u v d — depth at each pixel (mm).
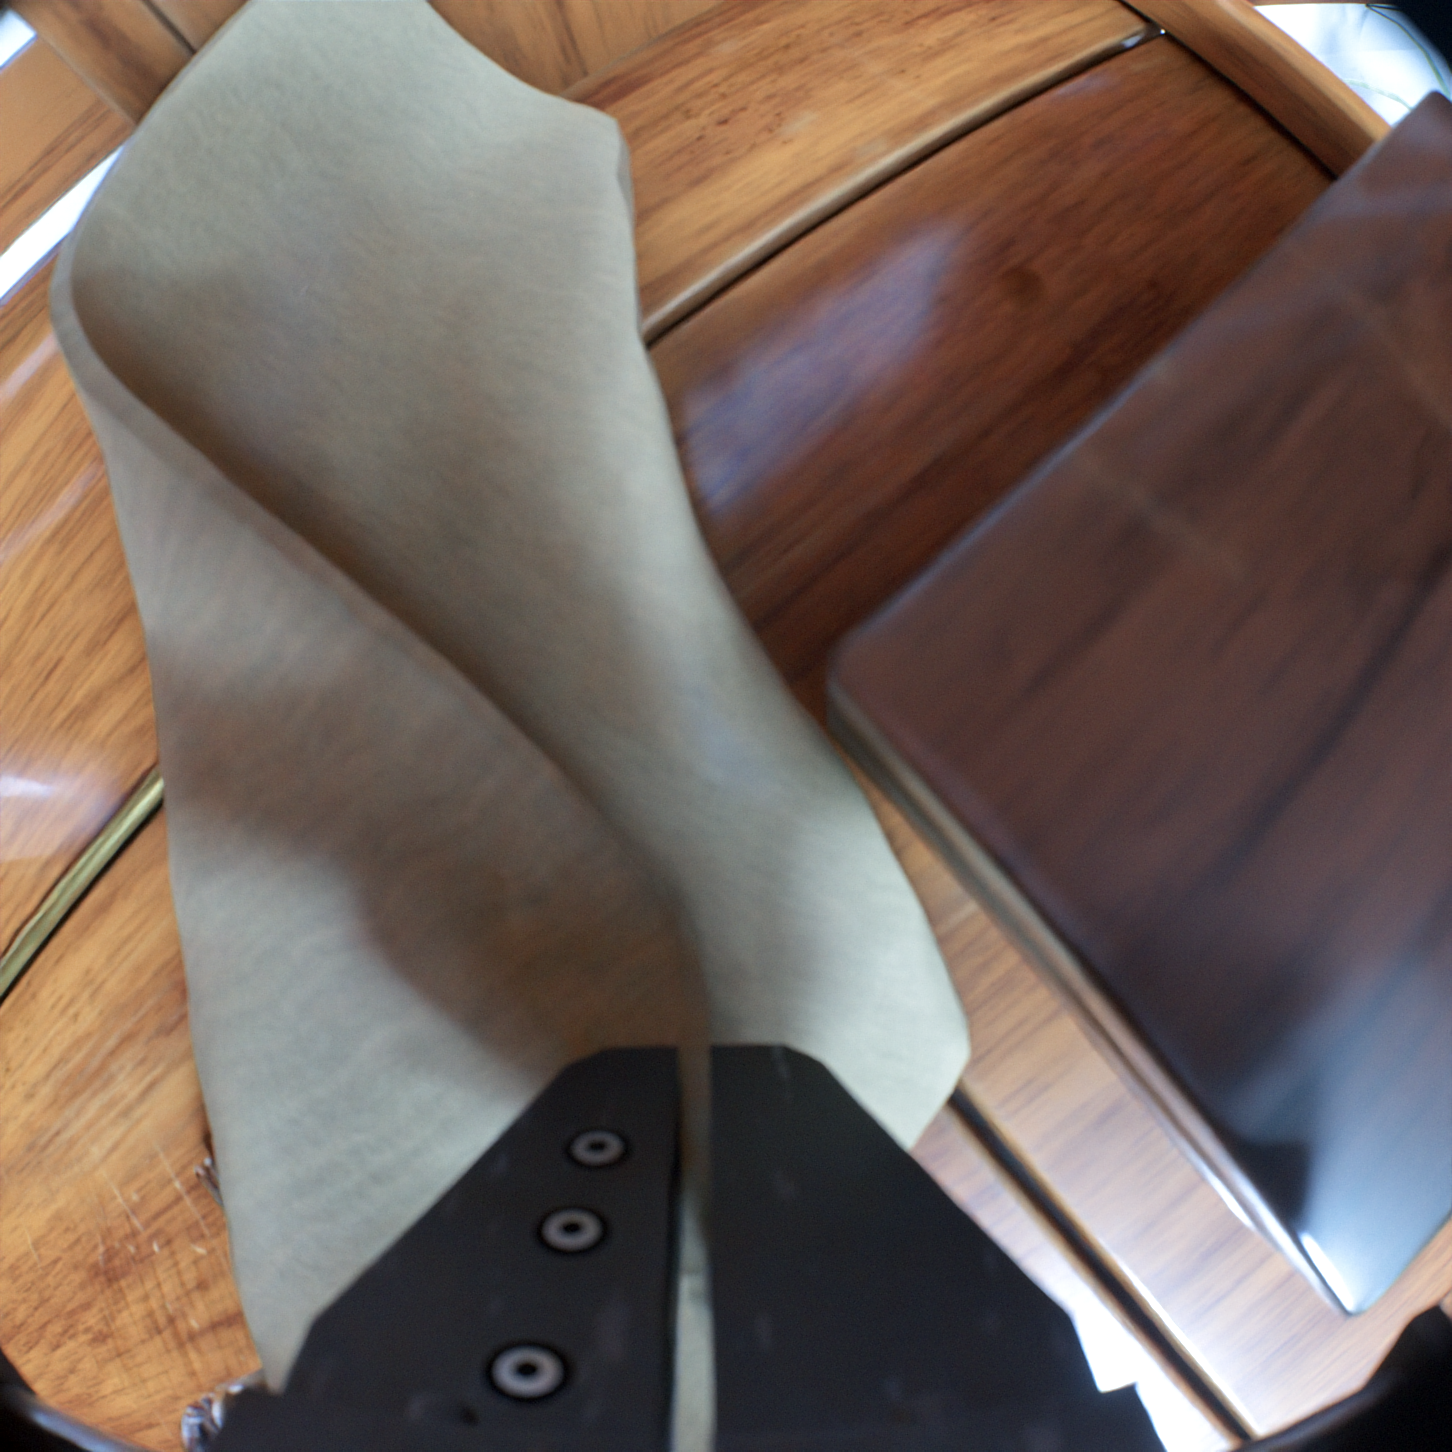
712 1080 113
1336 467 79
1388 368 78
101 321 104
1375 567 77
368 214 137
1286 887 76
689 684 122
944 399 151
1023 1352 62
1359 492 78
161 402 125
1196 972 76
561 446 127
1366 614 77
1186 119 150
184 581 105
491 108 137
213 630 107
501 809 118
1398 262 79
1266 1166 72
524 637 133
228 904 121
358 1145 118
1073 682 81
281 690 110
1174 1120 99
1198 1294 126
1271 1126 73
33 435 183
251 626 105
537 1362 64
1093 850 79
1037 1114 136
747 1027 134
